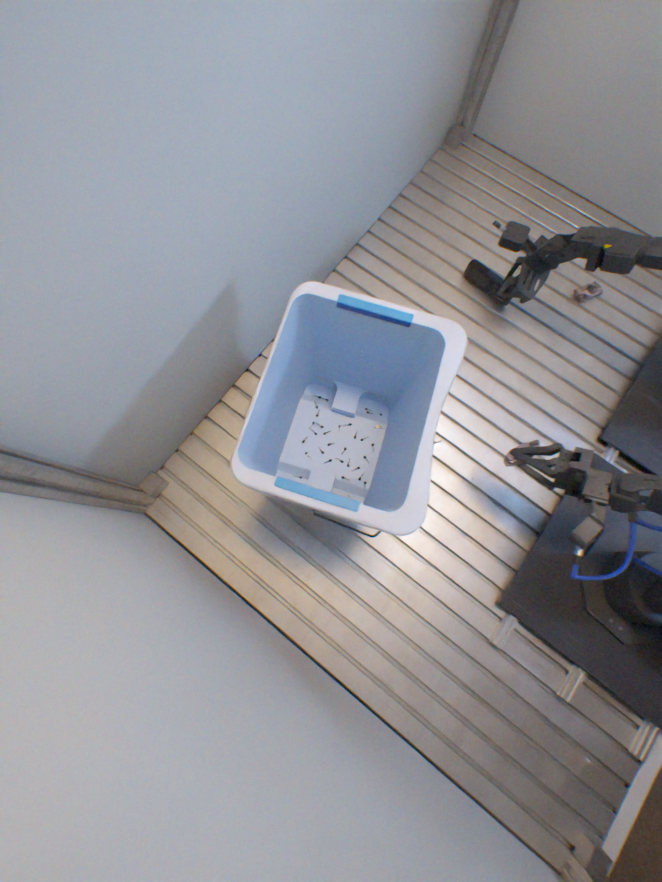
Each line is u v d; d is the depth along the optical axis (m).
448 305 1.042
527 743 0.794
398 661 0.829
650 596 0.740
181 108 0.434
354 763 0.538
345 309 0.664
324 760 0.485
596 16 0.828
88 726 0.281
